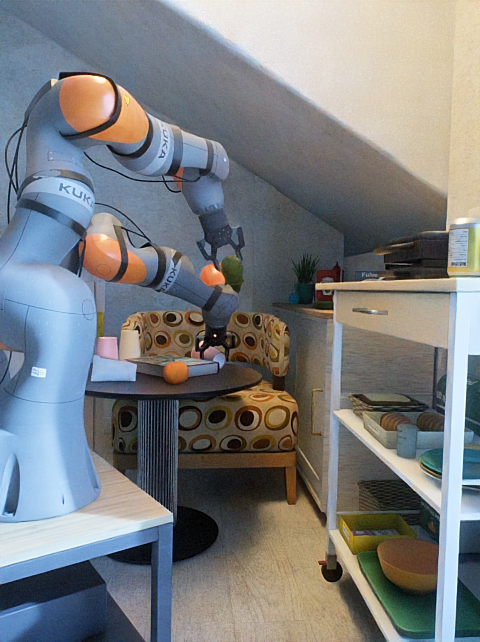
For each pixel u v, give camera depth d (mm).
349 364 1822
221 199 1433
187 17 1695
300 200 2912
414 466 1018
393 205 2161
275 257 3024
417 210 2061
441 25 1764
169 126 1261
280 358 2131
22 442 912
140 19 1908
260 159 2638
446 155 1792
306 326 2171
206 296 1599
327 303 2077
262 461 2006
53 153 1015
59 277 932
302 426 2251
